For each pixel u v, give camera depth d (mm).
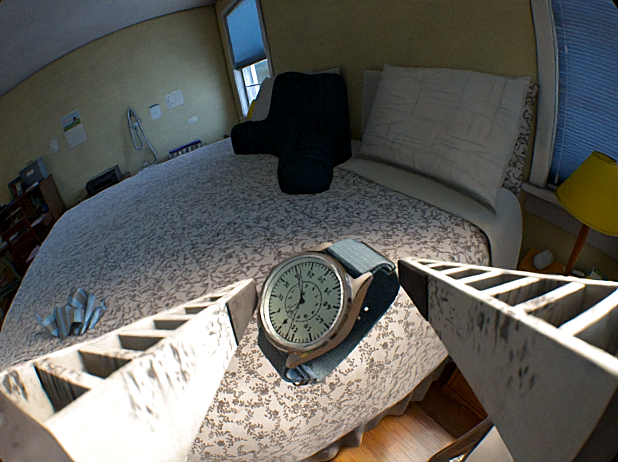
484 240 579
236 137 1368
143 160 2873
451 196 720
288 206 831
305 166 811
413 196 748
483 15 582
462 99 626
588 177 402
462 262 537
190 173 1367
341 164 1059
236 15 2157
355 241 115
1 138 1515
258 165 1227
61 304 578
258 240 696
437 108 697
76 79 1935
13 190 1719
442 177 735
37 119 1803
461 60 778
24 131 1733
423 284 79
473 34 667
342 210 763
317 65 1544
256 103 1809
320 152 841
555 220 689
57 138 2082
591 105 417
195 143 2986
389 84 862
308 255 104
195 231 799
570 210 455
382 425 874
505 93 540
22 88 1479
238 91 2898
